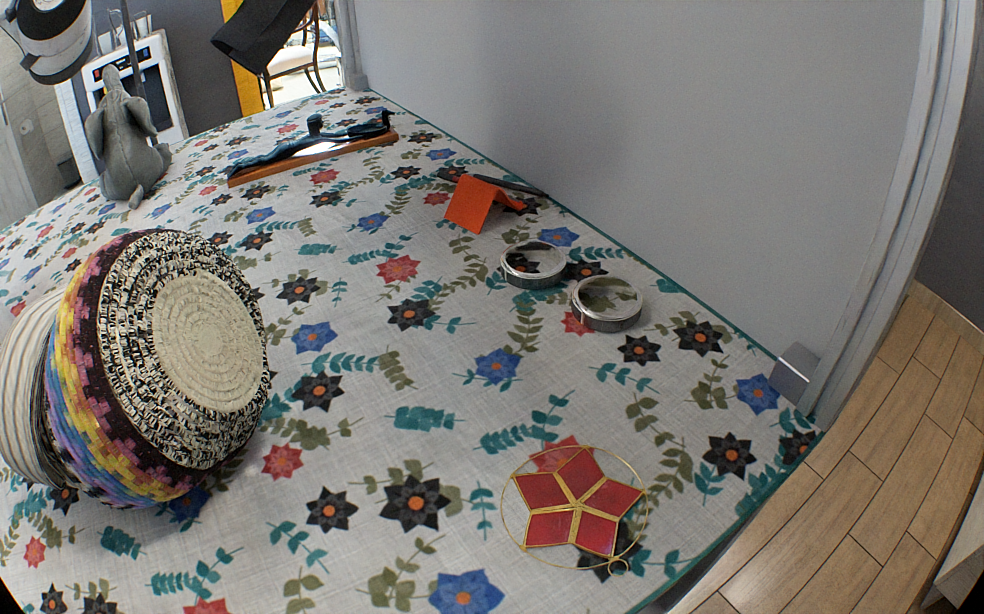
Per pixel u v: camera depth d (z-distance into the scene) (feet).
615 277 1.754
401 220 2.243
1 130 5.932
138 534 1.039
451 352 1.605
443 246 2.066
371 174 2.632
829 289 1.226
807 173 1.173
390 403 1.450
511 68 2.200
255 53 1.665
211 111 6.322
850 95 0.960
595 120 1.870
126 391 0.841
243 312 1.253
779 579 2.947
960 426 3.569
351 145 2.866
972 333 4.399
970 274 4.313
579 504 1.159
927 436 3.617
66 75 1.313
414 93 3.224
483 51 2.337
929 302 5.037
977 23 0.509
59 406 0.773
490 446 1.322
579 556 1.053
